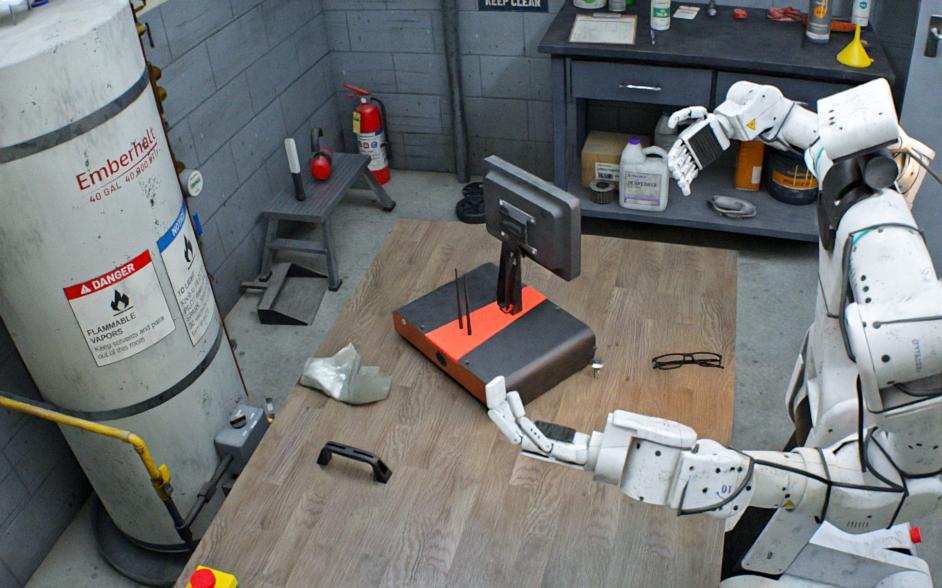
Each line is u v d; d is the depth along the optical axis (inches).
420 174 150.84
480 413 59.30
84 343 63.86
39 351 64.61
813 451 39.46
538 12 125.74
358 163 131.28
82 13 54.40
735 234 127.18
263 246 128.93
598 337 64.95
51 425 85.77
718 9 112.99
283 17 124.34
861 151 35.04
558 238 57.20
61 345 63.64
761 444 91.83
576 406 59.02
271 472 56.09
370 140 142.95
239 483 55.42
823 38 99.75
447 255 75.98
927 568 60.41
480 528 50.97
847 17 109.94
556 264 58.51
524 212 58.63
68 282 60.21
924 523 79.39
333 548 50.49
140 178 61.43
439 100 141.34
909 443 35.45
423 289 72.04
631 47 101.38
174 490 76.46
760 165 119.83
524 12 126.45
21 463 81.31
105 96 56.01
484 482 54.04
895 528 63.27
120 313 63.90
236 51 113.21
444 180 148.24
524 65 132.33
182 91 102.44
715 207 117.85
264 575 49.02
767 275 117.86
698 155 58.88
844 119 35.26
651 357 62.50
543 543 49.59
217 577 46.60
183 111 103.38
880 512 37.50
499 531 50.66
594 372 61.08
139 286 64.20
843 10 109.52
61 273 59.58
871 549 60.47
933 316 30.87
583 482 53.26
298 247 123.14
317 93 139.54
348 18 136.34
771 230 113.74
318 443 58.08
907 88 97.04
